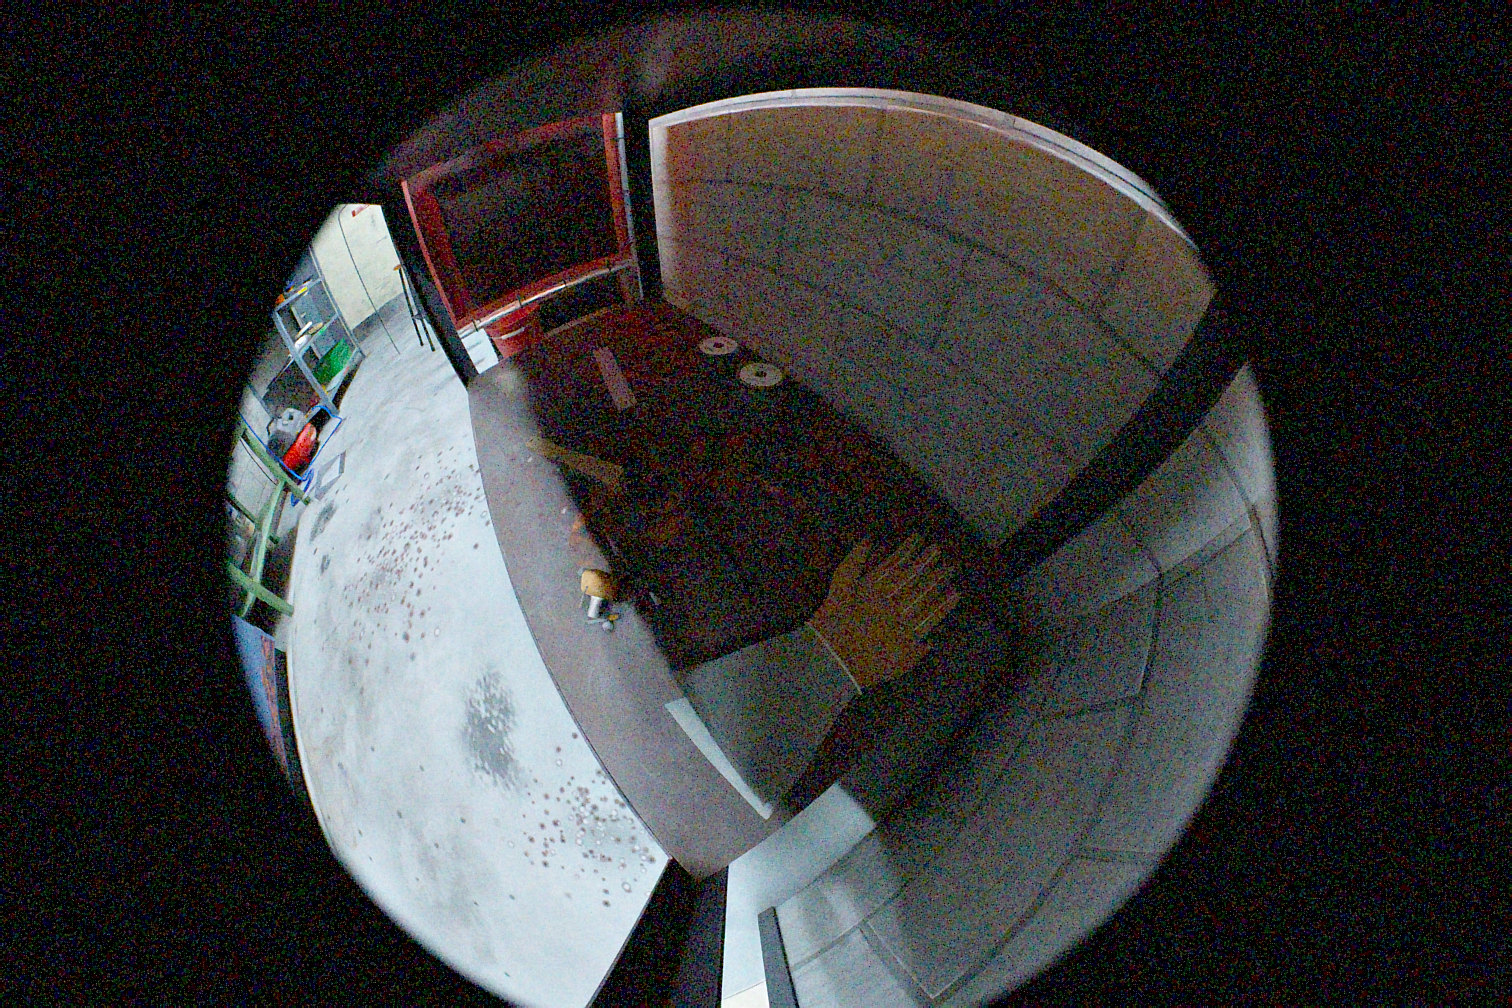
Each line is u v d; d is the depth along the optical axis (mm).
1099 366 264
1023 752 329
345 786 291
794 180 430
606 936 300
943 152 229
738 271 715
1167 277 109
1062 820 173
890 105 209
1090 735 236
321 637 482
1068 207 165
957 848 265
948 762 470
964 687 582
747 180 494
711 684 330
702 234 711
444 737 460
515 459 529
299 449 745
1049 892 108
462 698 512
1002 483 502
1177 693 141
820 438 572
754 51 133
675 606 414
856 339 593
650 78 202
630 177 543
